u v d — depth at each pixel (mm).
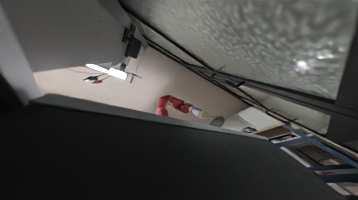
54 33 103
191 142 166
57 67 126
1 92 85
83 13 122
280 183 190
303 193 200
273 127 588
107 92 1870
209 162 145
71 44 128
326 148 418
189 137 177
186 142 160
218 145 203
